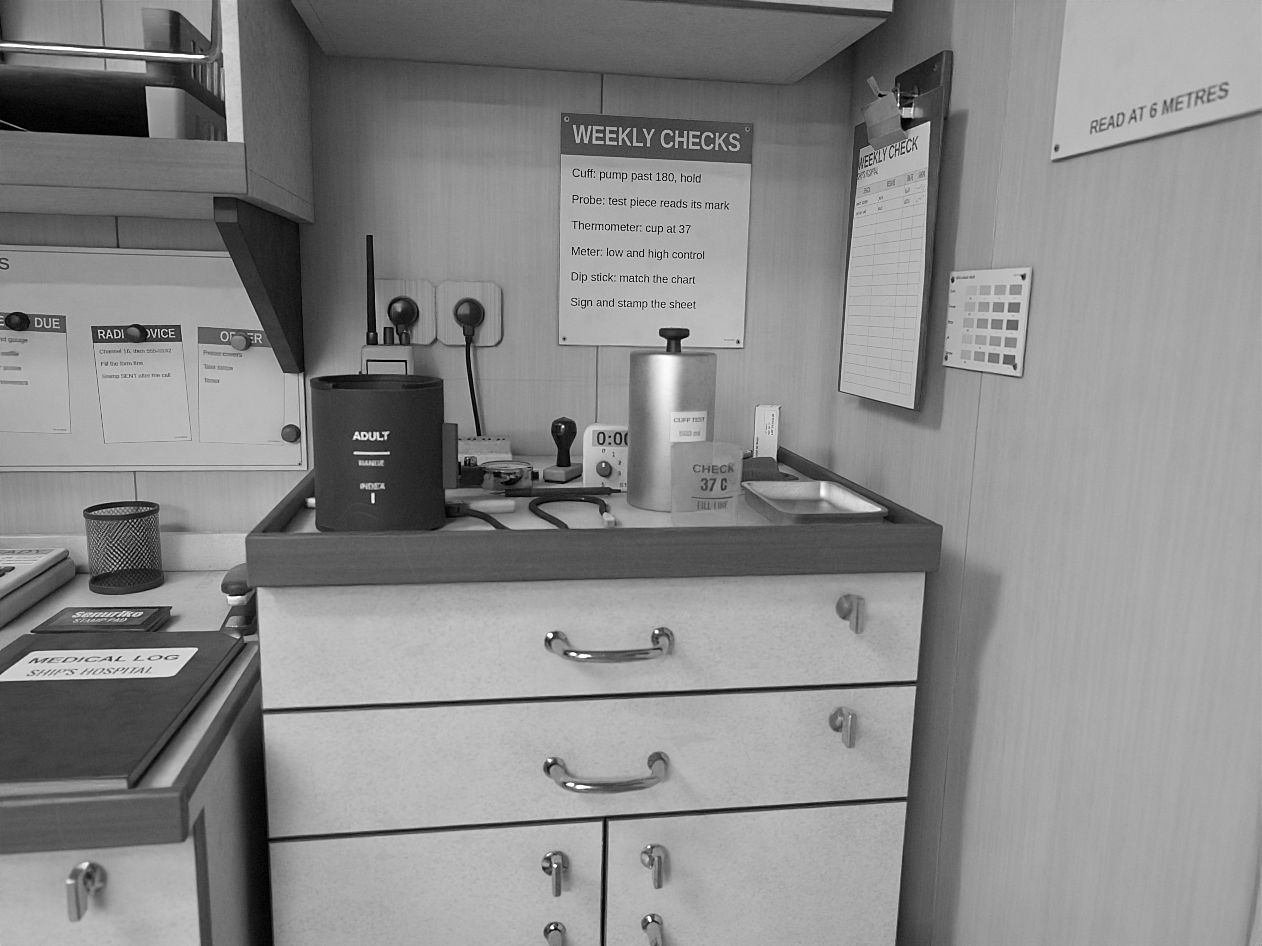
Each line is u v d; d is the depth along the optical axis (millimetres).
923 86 1029
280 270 1071
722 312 1286
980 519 941
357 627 795
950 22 997
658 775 829
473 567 780
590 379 1278
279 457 1226
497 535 778
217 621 1034
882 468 1170
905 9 1102
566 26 1004
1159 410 693
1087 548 775
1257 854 607
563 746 844
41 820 641
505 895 862
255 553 749
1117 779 740
